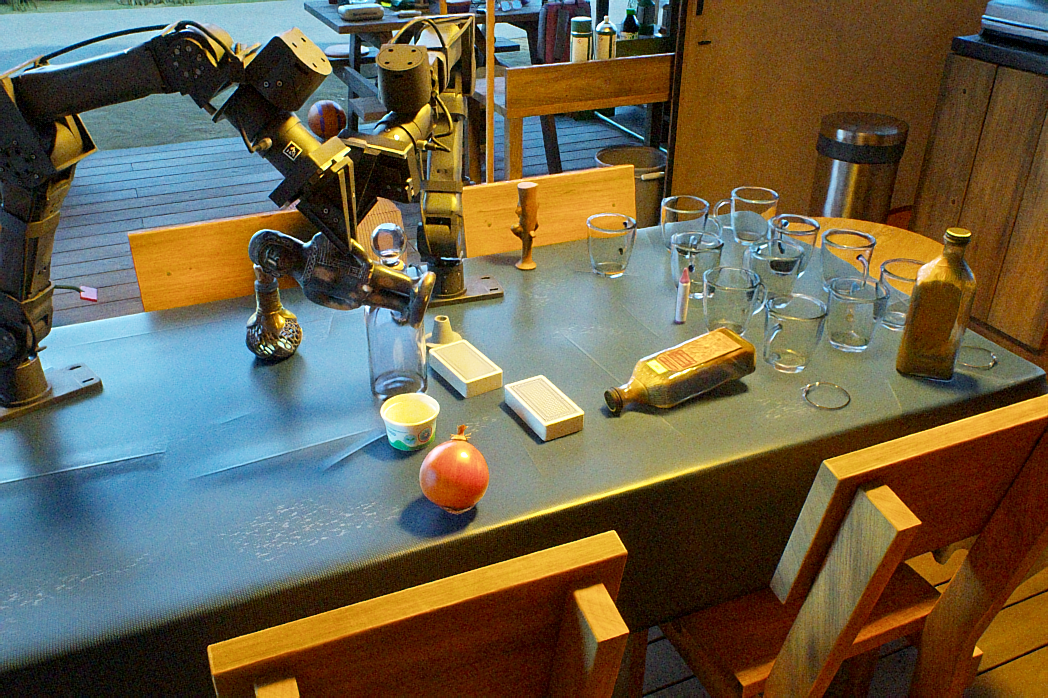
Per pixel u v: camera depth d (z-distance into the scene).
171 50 0.953
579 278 1.619
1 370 1.192
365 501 1.070
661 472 1.117
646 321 1.475
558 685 0.928
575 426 1.194
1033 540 1.127
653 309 1.513
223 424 1.210
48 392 1.253
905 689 1.784
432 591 0.806
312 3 4.461
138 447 1.164
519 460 1.143
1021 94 2.618
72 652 0.872
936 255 2.267
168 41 0.959
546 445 1.171
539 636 0.891
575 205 1.833
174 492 1.084
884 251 2.288
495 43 5.140
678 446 1.168
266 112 0.992
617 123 5.200
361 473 1.118
